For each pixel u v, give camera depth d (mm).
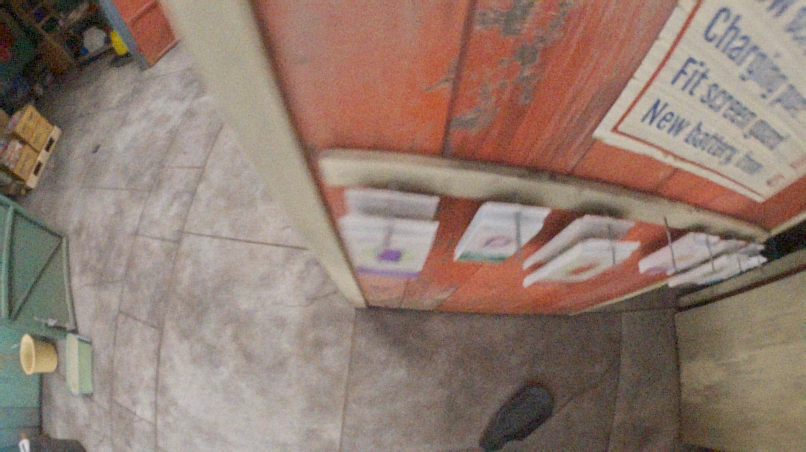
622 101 175
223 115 1831
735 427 519
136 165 1722
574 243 341
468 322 1333
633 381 1133
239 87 212
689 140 178
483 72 197
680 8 83
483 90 213
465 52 184
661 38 110
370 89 227
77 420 988
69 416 985
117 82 2212
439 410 1182
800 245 496
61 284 1281
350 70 210
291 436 1132
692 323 1057
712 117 141
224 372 1241
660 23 104
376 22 167
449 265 650
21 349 901
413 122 259
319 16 164
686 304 1171
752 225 259
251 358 1274
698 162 198
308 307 1370
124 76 2236
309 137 292
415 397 1210
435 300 1072
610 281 690
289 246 1483
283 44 186
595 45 145
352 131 279
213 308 1361
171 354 1257
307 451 1104
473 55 184
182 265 1444
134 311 1334
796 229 468
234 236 1503
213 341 1298
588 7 121
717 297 1014
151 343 1270
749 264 276
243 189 1605
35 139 1653
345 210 444
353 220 294
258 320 1345
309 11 160
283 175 341
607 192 282
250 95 221
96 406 1064
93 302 1336
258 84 209
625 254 288
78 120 2060
